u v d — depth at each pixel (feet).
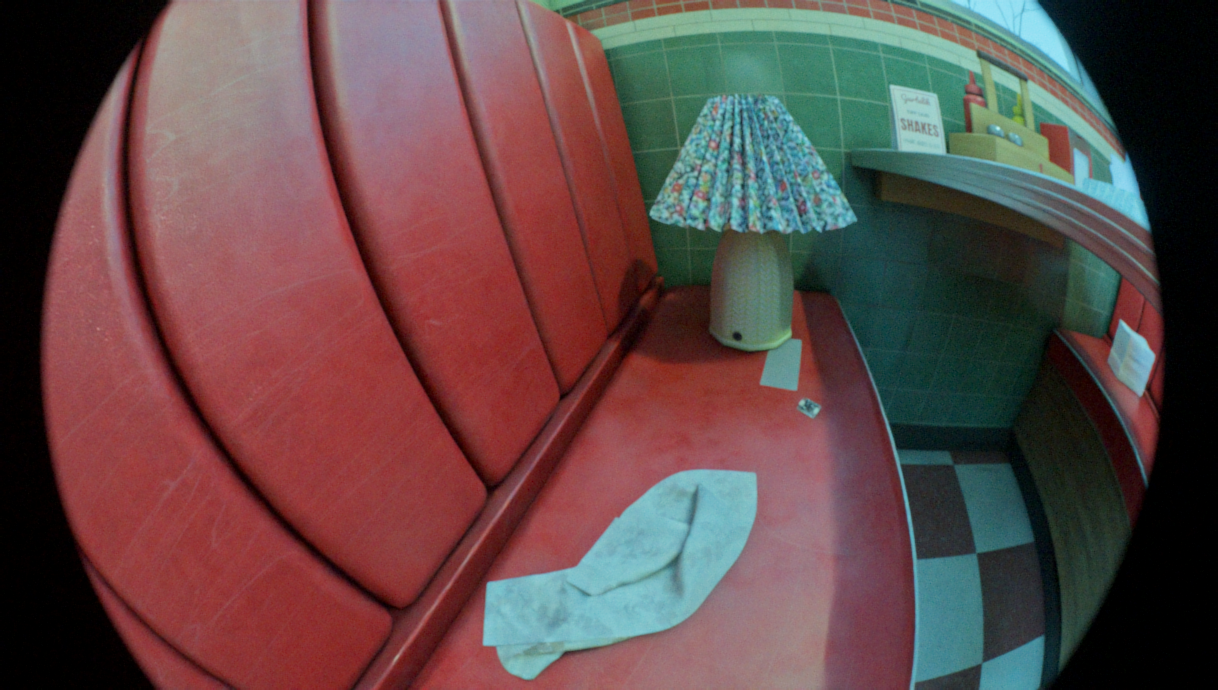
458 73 0.781
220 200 0.290
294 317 0.465
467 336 0.877
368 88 0.512
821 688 0.385
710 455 1.078
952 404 1.942
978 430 1.878
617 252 1.755
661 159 2.041
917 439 2.249
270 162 0.365
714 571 0.702
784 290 1.404
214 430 0.323
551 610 0.681
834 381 1.258
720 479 0.983
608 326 1.710
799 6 1.078
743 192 1.078
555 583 0.738
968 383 1.788
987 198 0.408
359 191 0.573
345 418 0.562
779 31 1.251
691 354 1.613
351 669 0.408
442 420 0.861
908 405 2.160
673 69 1.657
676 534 0.791
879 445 0.925
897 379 2.112
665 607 0.646
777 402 1.229
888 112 1.244
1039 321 1.172
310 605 0.393
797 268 2.075
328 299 0.530
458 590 0.770
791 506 0.843
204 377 0.299
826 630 0.508
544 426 1.283
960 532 1.458
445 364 0.811
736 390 1.335
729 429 1.162
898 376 2.097
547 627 0.642
